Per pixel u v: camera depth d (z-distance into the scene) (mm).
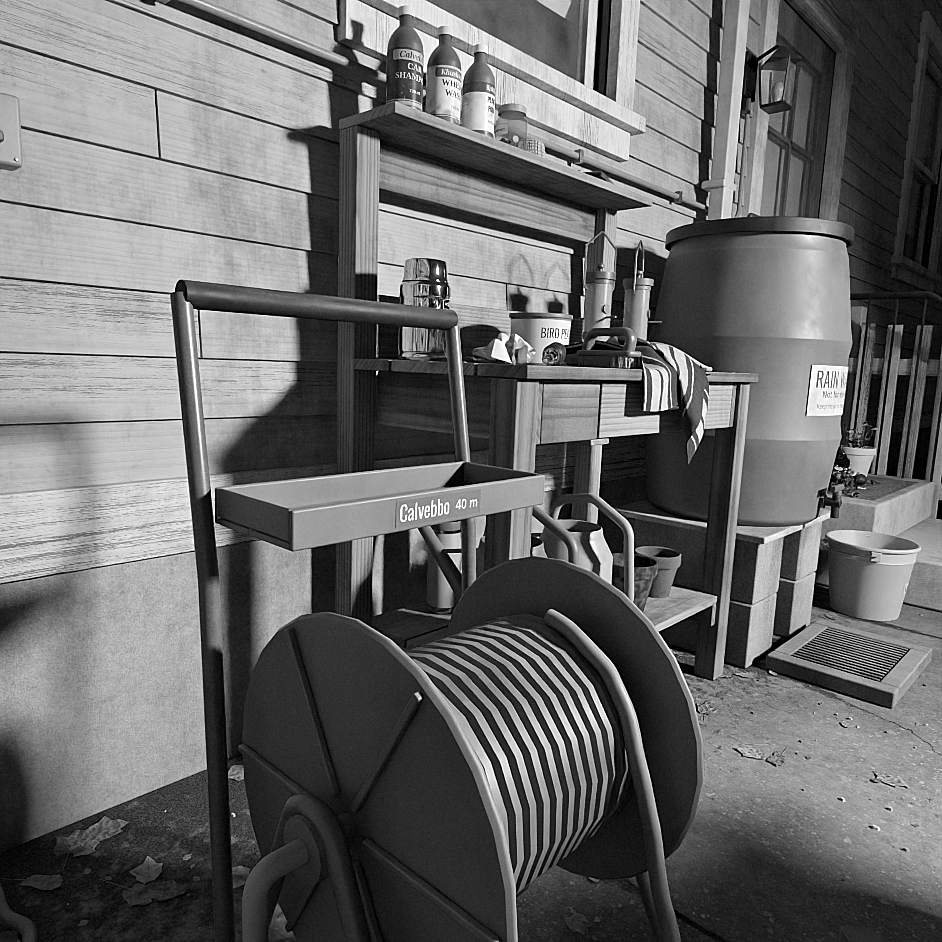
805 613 2385
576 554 1387
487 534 1272
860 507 2780
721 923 1105
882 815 1394
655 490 2251
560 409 1310
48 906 1088
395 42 1422
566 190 1893
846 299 2036
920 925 1117
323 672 689
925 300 3378
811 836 1322
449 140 1503
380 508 733
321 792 709
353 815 674
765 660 2126
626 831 845
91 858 1193
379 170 1477
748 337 1964
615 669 794
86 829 1265
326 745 694
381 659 625
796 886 1191
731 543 1935
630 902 1141
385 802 638
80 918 1067
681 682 781
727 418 1837
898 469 3724
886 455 3757
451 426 1399
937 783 1512
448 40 1516
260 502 694
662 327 2168
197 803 1350
